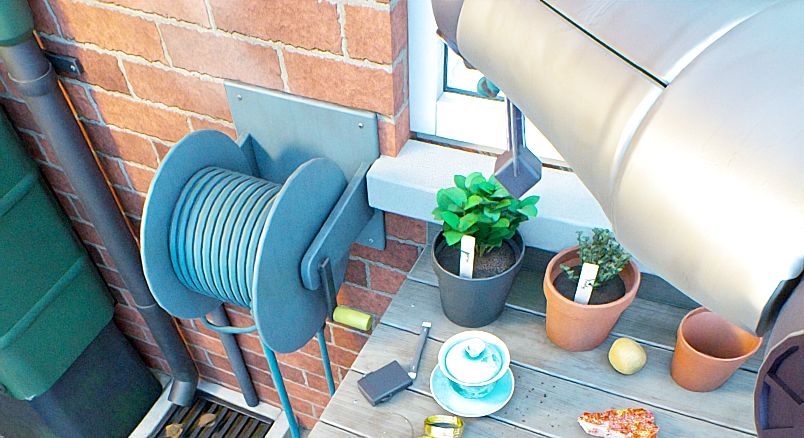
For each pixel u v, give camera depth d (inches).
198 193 41.35
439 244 40.52
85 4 46.07
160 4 43.13
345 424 39.20
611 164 8.89
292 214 38.86
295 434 53.16
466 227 36.43
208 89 46.41
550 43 10.75
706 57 7.65
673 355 37.87
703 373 36.18
